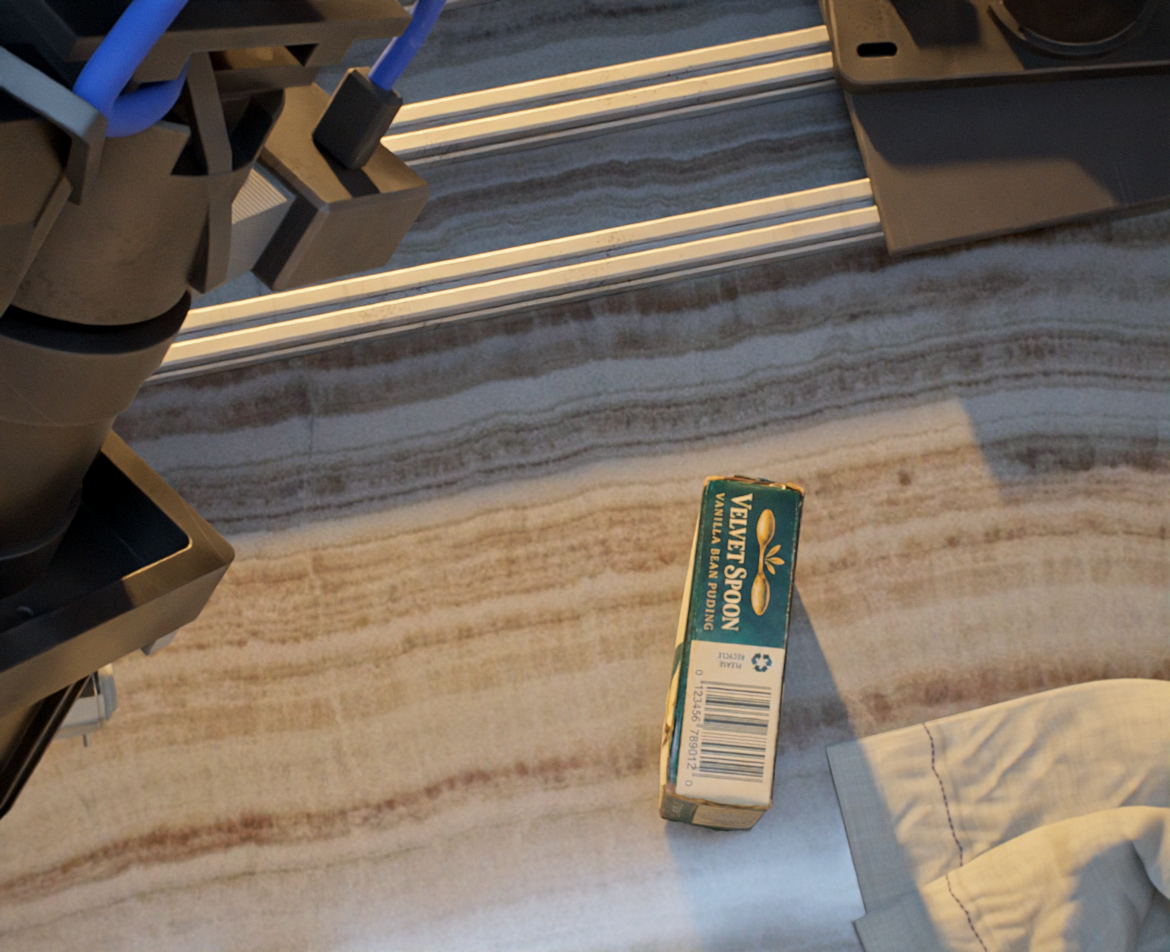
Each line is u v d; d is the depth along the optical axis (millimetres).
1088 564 716
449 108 746
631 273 728
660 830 689
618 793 693
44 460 334
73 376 318
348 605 713
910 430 731
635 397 735
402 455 729
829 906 682
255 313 723
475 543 719
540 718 701
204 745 698
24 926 681
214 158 302
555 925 680
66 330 317
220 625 711
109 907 683
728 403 734
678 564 716
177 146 294
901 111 739
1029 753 694
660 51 775
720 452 729
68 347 314
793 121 767
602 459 728
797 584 714
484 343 741
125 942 679
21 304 307
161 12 244
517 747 698
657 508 723
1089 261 749
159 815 692
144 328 329
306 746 698
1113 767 689
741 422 732
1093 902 647
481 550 718
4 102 252
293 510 723
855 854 685
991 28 737
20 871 686
